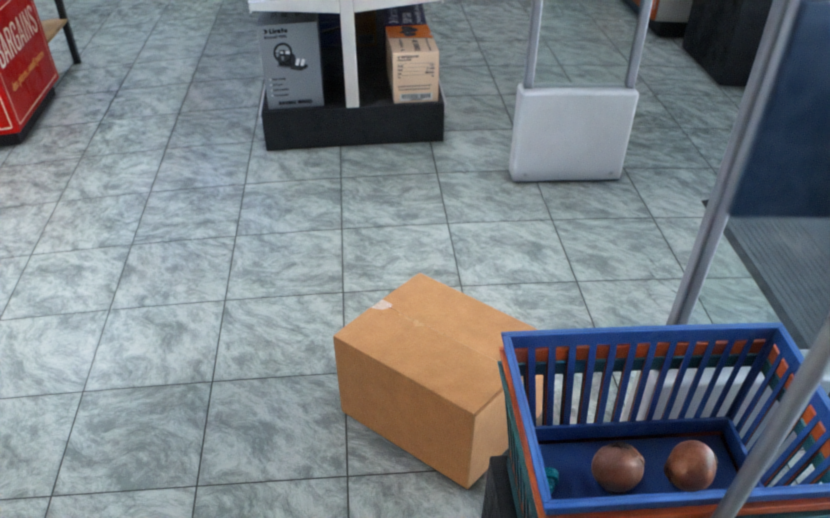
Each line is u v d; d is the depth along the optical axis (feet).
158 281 6.287
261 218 6.905
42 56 8.616
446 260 6.383
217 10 11.332
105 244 6.711
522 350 3.022
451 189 7.188
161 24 10.994
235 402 5.292
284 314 5.934
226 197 7.190
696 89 8.918
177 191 7.310
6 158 8.055
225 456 4.962
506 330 4.576
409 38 7.364
